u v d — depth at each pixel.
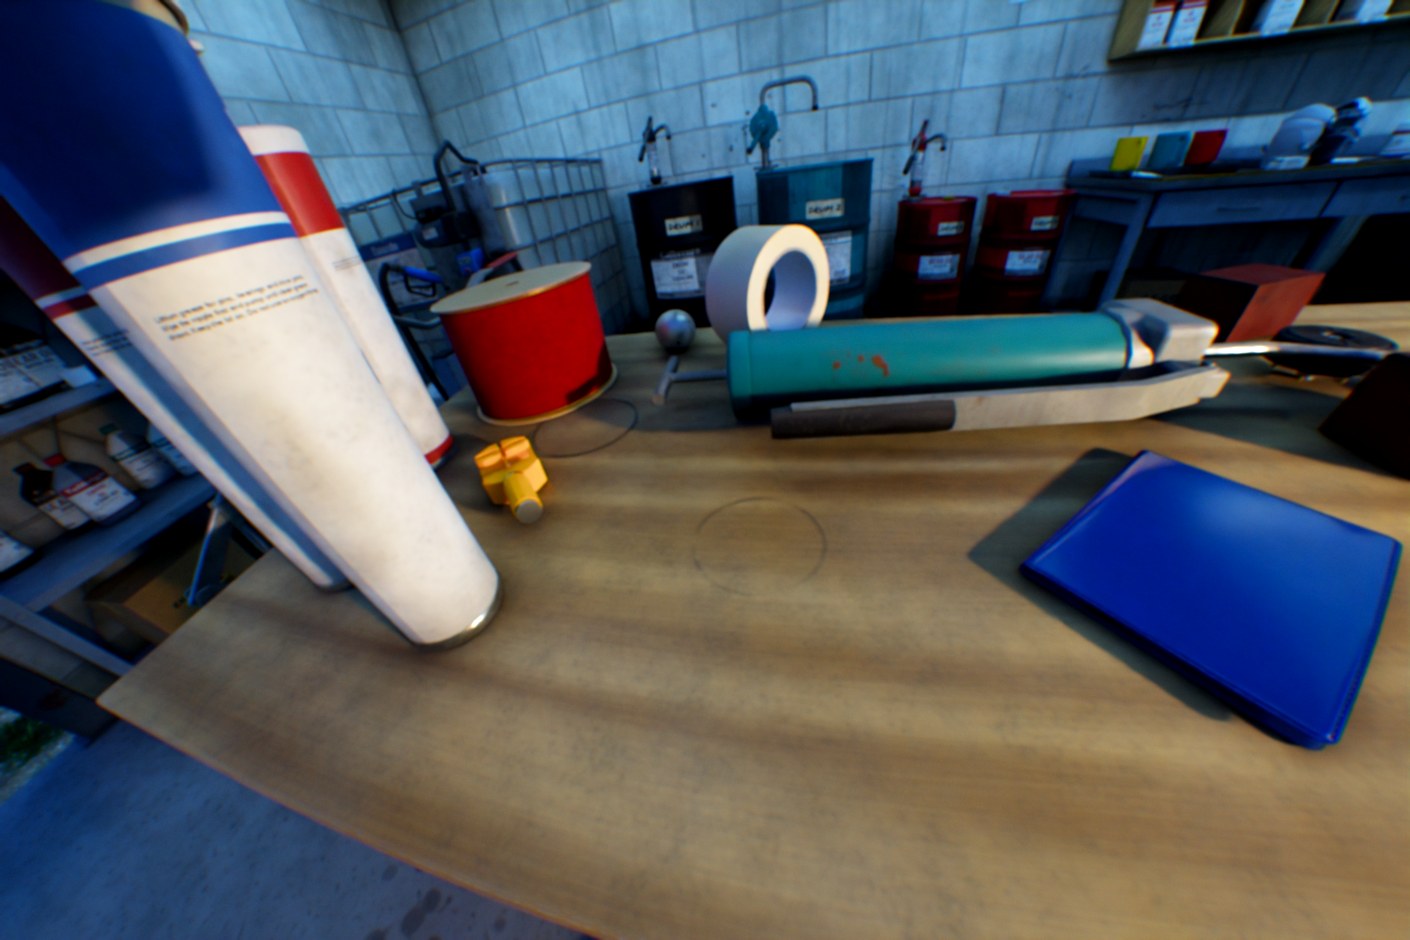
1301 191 1.322
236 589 0.236
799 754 0.128
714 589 0.189
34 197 0.069
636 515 0.239
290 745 0.150
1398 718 0.097
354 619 0.203
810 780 0.121
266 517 0.185
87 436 1.101
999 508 0.197
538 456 0.308
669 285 2.161
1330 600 0.121
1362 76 1.417
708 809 0.119
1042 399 0.205
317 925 0.700
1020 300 1.960
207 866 0.794
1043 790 0.106
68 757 1.044
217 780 0.955
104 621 1.128
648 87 2.087
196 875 0.780
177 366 0.094
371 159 2.017
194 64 0.082
